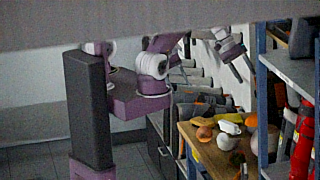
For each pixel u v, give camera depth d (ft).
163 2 2.600
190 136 12.752
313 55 9.402
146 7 2.593
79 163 11.428
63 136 20.029
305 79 8.787
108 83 11.259
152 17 2.607
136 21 2.599
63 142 19.910
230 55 11.992
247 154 11.994
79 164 11.435
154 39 10.984
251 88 13.632
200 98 14.403
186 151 13.400
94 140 11.047
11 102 19.479
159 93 10.882
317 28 9.318
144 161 18.588
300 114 9.558
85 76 10.809
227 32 12.020
